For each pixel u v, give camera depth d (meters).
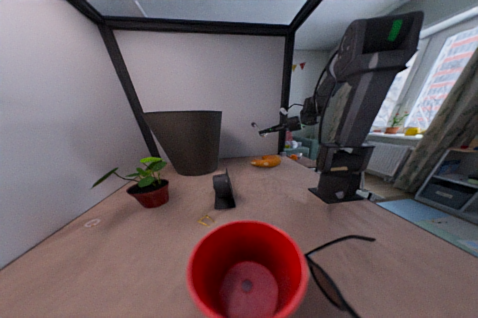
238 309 0.150
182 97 0.617
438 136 1.381
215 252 0.171
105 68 0.473
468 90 1.185
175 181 0.499
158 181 0.351
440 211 1.302
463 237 1.024
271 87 0.650
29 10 0.289
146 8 1.515
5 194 0.225
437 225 1.142
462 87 1.206
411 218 1.229
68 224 0.300
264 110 0.694
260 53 0.583
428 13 1.426
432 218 1.214
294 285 0.124
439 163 1.296
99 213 0.334
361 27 0.207
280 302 0.151
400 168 1.797
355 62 0.218
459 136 1.288
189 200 0.375
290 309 0.096
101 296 0.172
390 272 0.186
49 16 0.324
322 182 0.350
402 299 0.158
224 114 0.676
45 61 0.304
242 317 0.144
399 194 1.617
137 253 0.227
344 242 0.233
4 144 0.231
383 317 0.145
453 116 1.254
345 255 0.211
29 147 0.260
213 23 0.499
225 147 0.756
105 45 0.486
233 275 0.184
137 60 0.538
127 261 0.214
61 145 0.313
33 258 0.225
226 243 0.182
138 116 0.608
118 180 0.463
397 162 1.777
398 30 0.203
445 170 1.322
